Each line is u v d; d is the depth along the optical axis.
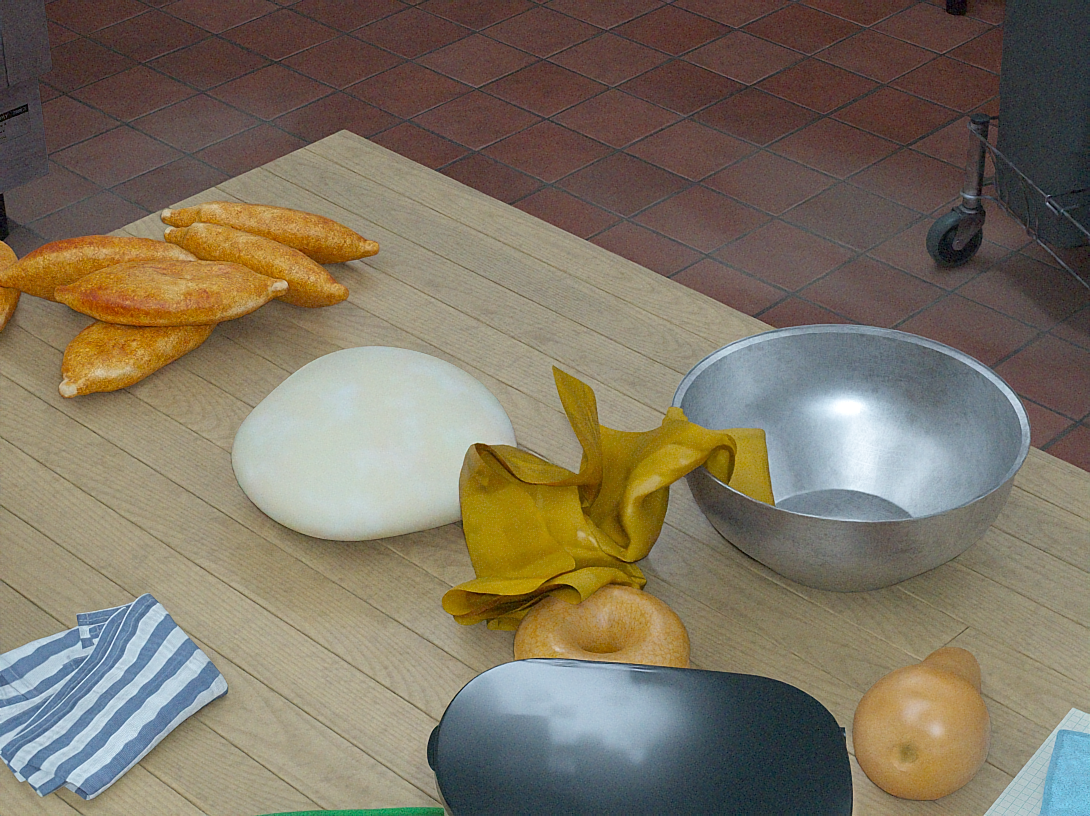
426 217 1.727
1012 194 3.339
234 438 1.420
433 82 3.984
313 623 1.337
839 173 3.711
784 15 4.205
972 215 3.422
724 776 0.864
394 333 1.594
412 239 1.700
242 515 1.423
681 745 0.876
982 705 1.195
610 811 0.845
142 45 4.106
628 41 4.118
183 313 1.532
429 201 1.747
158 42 4.116
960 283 3.434
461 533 1.407
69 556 1.389
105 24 4.178
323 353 1.573
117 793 1.222
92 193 3.663
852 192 3.660
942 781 1.184
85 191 3.668
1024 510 1.425
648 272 1.660
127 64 4.046
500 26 4.169
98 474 1.458
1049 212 3.259
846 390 1.449
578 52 4.080
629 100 3.925
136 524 1.417
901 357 1.432
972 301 3.394
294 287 1.578
